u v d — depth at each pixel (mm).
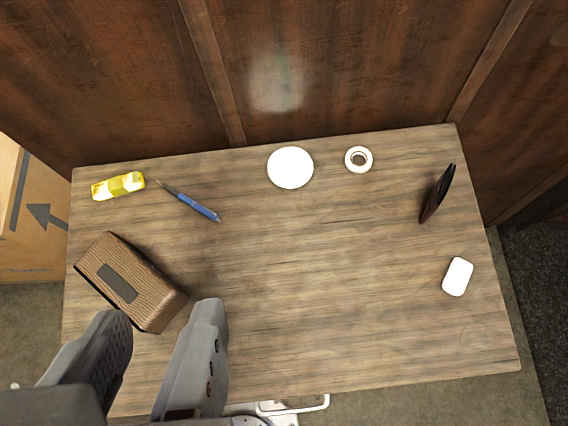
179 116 684
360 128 785
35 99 602
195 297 673
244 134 754
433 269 670
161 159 757
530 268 1511
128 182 716
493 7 531
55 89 587
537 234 1550
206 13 484
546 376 1390
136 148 764
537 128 862
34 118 644
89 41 511
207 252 696
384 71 632
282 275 678
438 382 1403
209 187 735
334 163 739
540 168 1075
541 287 1487
